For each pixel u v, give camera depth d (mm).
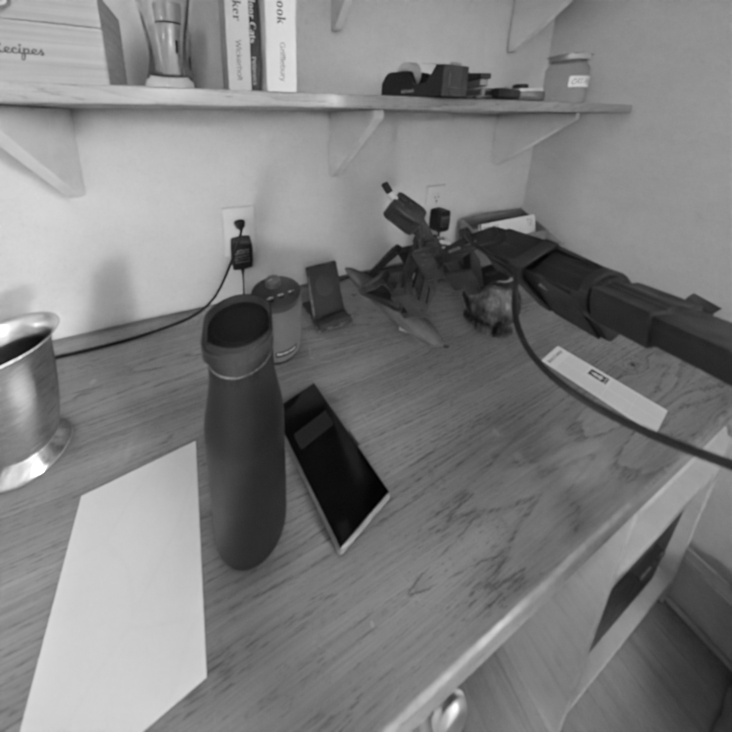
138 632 216
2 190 435
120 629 217
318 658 206
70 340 496
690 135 589
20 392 288
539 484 304
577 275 235
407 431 355
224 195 562
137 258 527
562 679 484
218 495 227
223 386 209
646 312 180
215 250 578
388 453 332
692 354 162
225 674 200
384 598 232
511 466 320
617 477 310
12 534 266
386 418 370
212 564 249
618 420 145
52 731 181
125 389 408
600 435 351
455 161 774
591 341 499
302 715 186
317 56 573
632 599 594
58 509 283
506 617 223
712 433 364
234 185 565
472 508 285
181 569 246
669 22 605
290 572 245
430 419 369
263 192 590
